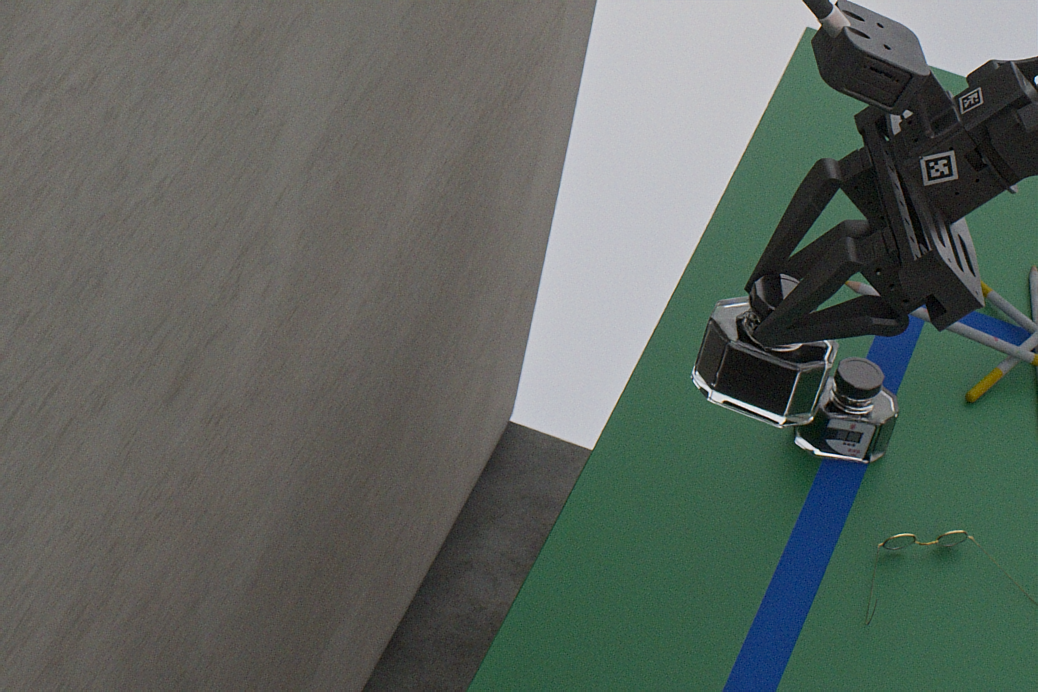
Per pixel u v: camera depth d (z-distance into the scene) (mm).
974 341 1750
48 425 1278
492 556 2642
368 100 1716
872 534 1569
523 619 1482
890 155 1173
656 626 1485
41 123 1140
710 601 1507
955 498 1604
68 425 1309
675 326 1739
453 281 2223
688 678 1450
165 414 1477
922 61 1089
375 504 2200
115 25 1193
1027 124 1068
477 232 2261
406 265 2007
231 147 1439
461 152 2079
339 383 1905
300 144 1581
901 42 1096
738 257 1815
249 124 1459
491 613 2568
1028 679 1465
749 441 1639
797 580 1528
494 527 2681
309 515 1950
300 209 1631
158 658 1639
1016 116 1084
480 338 2455
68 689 1460
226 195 1459
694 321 1746
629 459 1615
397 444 2210
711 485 1599
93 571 1435
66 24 1132
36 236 1178
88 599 1442
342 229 1759
